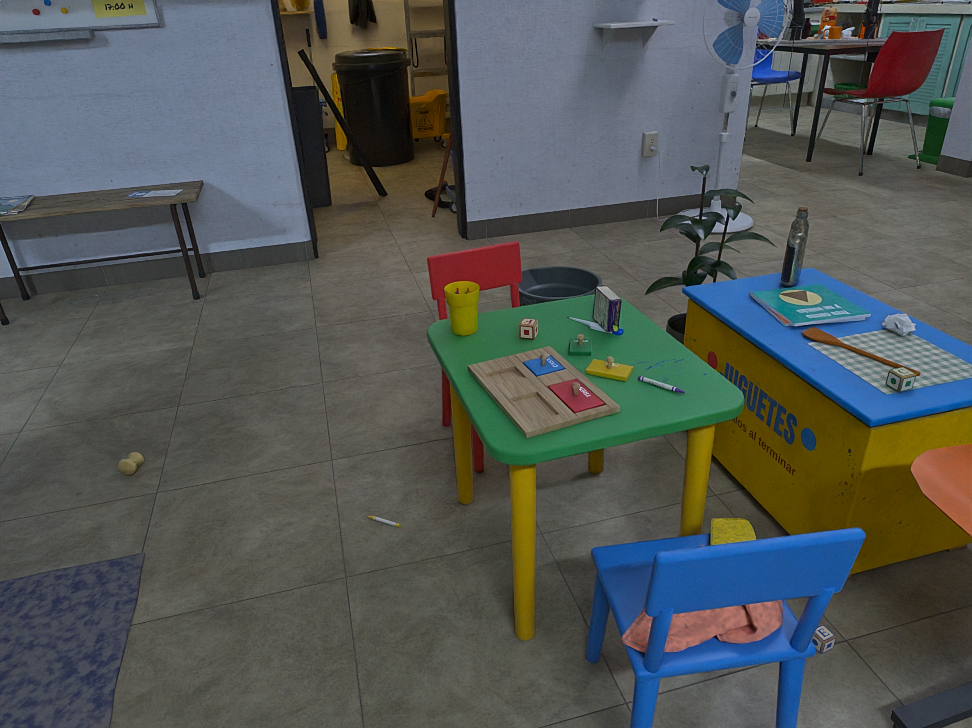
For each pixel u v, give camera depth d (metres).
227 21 2.869
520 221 3.609
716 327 1.696
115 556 1.618
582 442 1.116
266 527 1.685
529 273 2.463
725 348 1.672
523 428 1.135
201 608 1.467
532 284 2.463
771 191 4.159
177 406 2.218
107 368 2.474
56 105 2.847
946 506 1.002
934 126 4.501
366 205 4.281
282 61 3.001
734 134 3.703
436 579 1.510
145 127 2.966
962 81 4.160
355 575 1.532
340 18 5.740
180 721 1.236
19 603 1.492
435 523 1.670
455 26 3.123
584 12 3.220
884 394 1.295
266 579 1.532
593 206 3.679
